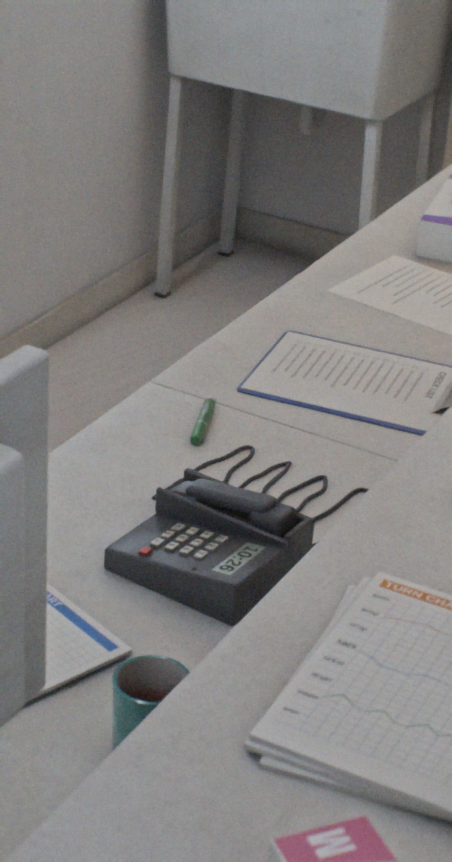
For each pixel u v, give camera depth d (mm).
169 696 1373
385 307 2684
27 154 3948
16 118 3865
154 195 4557
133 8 4185
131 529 2055
